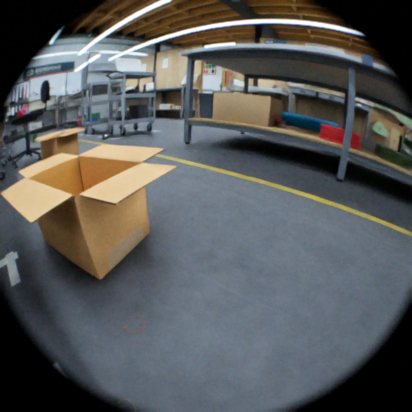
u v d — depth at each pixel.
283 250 0.569
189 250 0.557
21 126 4.365
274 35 3.438
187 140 1.819
